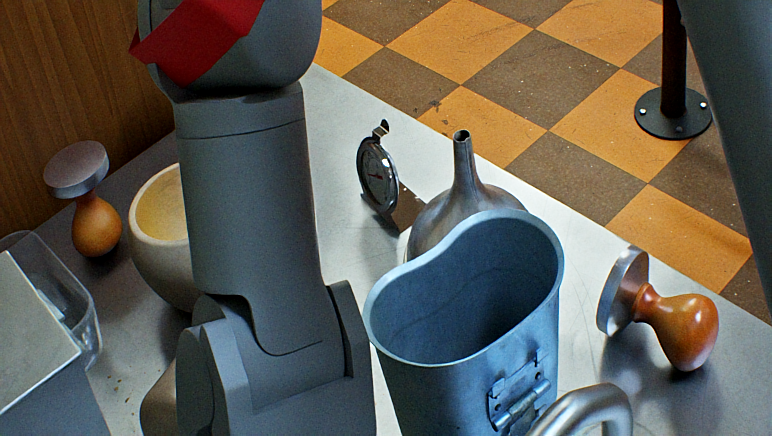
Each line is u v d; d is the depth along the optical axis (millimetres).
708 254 2079
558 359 716
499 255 686
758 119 359
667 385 683
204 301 495
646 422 664
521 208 786
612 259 777
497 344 596
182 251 744
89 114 965
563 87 2577
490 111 2550
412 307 662
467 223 670
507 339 600
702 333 658
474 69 2695
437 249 656
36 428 548
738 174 382
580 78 2595
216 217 467
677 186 2244
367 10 3005
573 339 726
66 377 551
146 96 1006
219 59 454
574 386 696
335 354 496
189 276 751
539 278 677
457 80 2670
